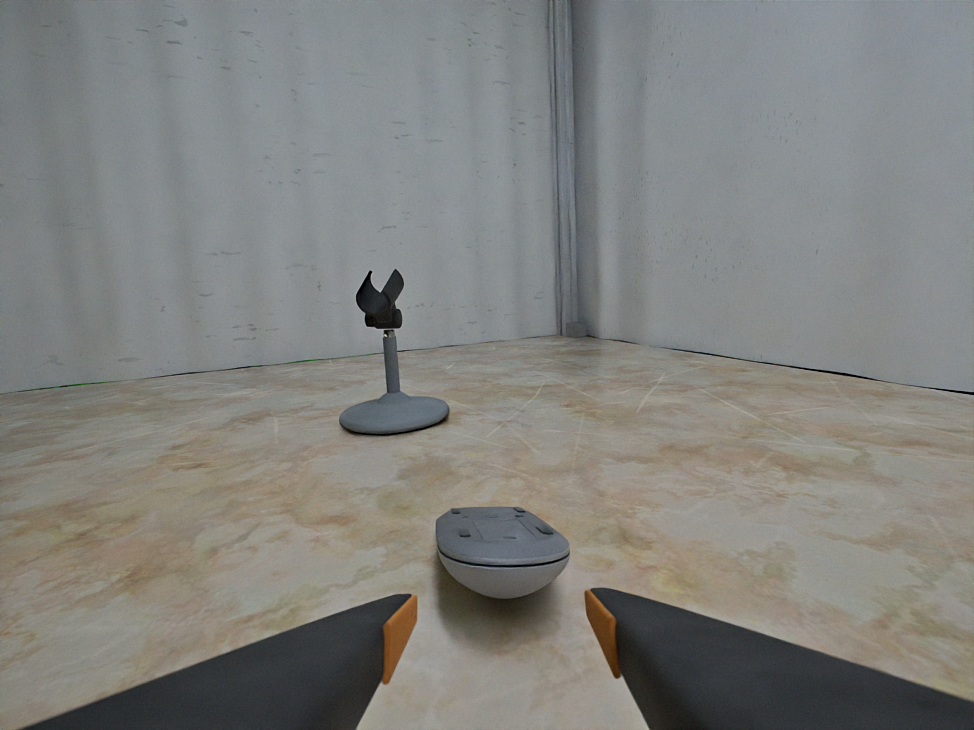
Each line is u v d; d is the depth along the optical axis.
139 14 0.816
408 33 0.998
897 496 0.300
